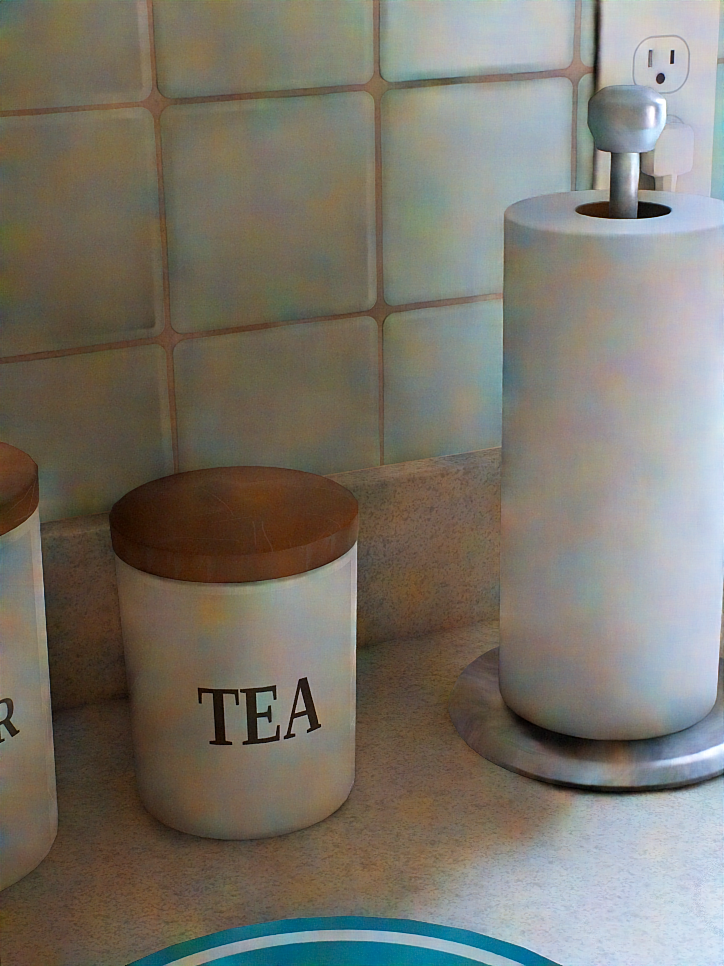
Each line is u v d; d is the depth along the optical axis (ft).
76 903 2.182
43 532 2.591
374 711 2.663
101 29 2.442
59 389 2.577
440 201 2.745
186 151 2.547
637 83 2.806
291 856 2.277
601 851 2.275
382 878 2.223
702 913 2.137
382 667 2.808
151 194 2.545
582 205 2.419
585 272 2.258
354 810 2.385
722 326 2.324
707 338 2.307
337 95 2.619
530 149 2.784
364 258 2.720
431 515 2.851
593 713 2.464
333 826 2.346
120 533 2.233
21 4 2.386
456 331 2.829
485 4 2.674
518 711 2.548
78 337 2.565
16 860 2.207
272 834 2.313
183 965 1.643
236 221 2.613
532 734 2.498
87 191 2.504
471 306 2.827
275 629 2.205
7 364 2.532
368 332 2.763
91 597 2.641
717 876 2.214
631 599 2.398
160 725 2.283
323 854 2.280
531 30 2.720
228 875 2.236
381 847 2.294
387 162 2.686
